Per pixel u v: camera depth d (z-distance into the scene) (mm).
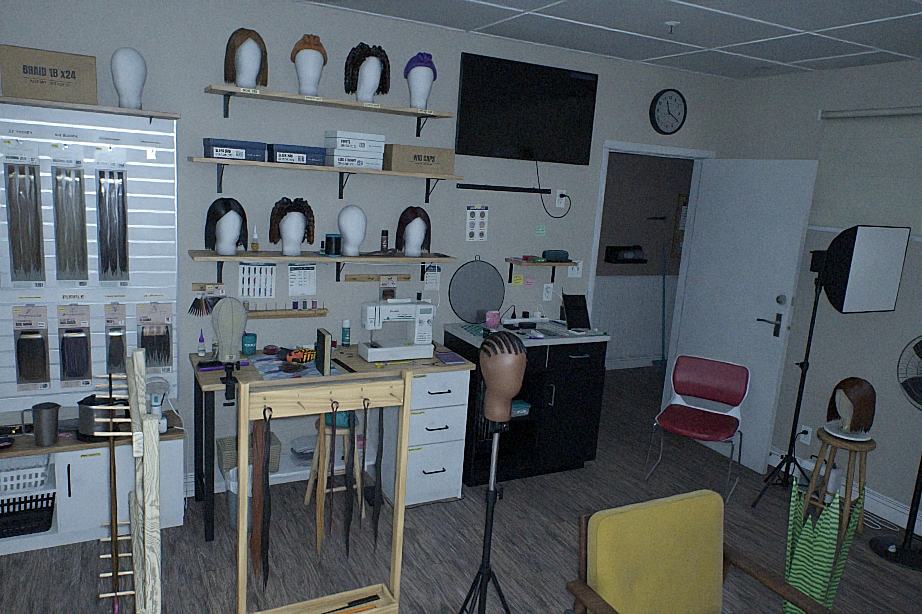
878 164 3941
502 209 4190
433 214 3983
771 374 4371
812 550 2267
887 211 3901
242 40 3104
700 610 2223
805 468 4180
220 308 2985
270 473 3599
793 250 4207
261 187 3508
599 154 4440
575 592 2032
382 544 3321
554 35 3735
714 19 3159
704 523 2216
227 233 3244
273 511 3562
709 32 3421
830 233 4228
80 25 3019
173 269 3376
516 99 4000
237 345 3070
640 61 4334
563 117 4173
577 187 4413
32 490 3031
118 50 2947
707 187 4827
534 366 3936
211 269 3477
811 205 4315
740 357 4592
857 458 4116
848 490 3588
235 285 3548
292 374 3273
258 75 3310
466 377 3690
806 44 3551
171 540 3233
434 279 4071
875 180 3957
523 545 3402
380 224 3846
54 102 2815
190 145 3317
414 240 3704
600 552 2045
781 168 4275
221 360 3057
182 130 3288
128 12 3091
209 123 3336
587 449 4256
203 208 3401
